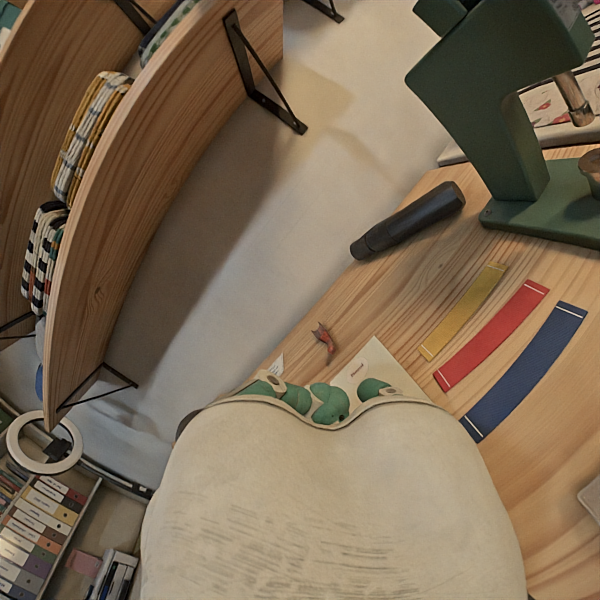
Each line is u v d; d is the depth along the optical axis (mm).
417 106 423
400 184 489
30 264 272
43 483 577
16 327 469
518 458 86
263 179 474
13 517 355
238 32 209
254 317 587
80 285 310
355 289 428
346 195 494
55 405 387
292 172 472
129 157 249
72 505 602
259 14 216
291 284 561
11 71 147
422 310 249
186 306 567
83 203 222
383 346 269
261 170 467
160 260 522
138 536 787
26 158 281
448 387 163
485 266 200
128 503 942
